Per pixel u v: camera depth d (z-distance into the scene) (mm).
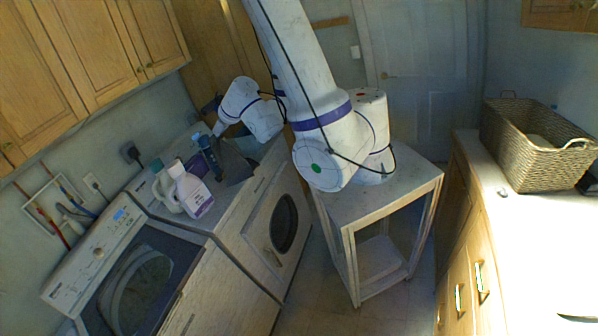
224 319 730
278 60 395
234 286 819
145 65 806
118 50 649
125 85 724
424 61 1388
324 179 512
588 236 235
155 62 860
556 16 252
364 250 1220
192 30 1076
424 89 1545
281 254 1147
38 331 389
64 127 482
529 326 212
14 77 285
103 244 694
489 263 425
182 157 1206
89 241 640
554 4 243
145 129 1132
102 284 598
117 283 717
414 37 1291
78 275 546
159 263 928
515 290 282
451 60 1282
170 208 866
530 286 268
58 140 511
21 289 379
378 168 659
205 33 1076
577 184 348
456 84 1386
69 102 488
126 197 861
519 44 679
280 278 1130
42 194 532
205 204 827
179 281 569
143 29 742
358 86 1760
